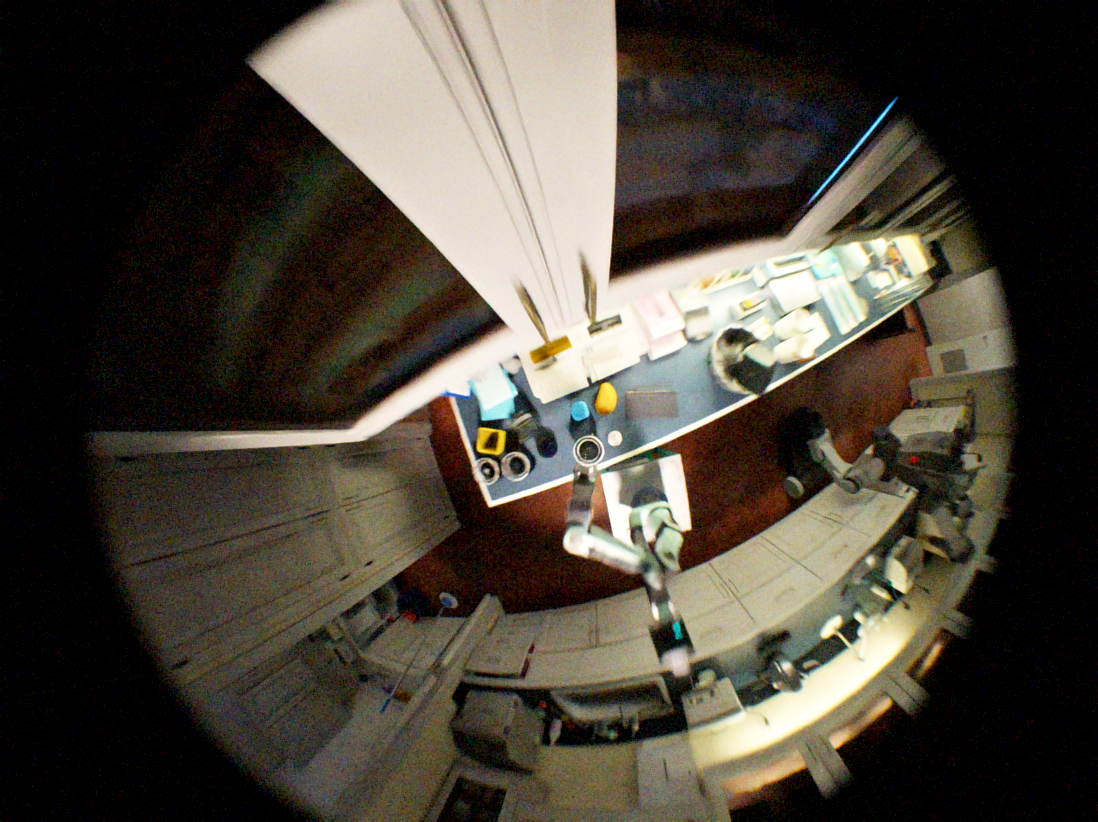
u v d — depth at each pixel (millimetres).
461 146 62
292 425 233
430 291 210
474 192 92
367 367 302
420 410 1793
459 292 269
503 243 141
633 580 1551
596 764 442
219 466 348
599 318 699
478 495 1816
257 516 457
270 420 215
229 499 356
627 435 785
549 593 1680
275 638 279
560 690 782
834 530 761
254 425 169
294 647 718
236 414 157
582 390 819
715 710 452
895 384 911
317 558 641
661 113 77
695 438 1503
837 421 1185
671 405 750
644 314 683
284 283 166
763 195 181
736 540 1391
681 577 1344
